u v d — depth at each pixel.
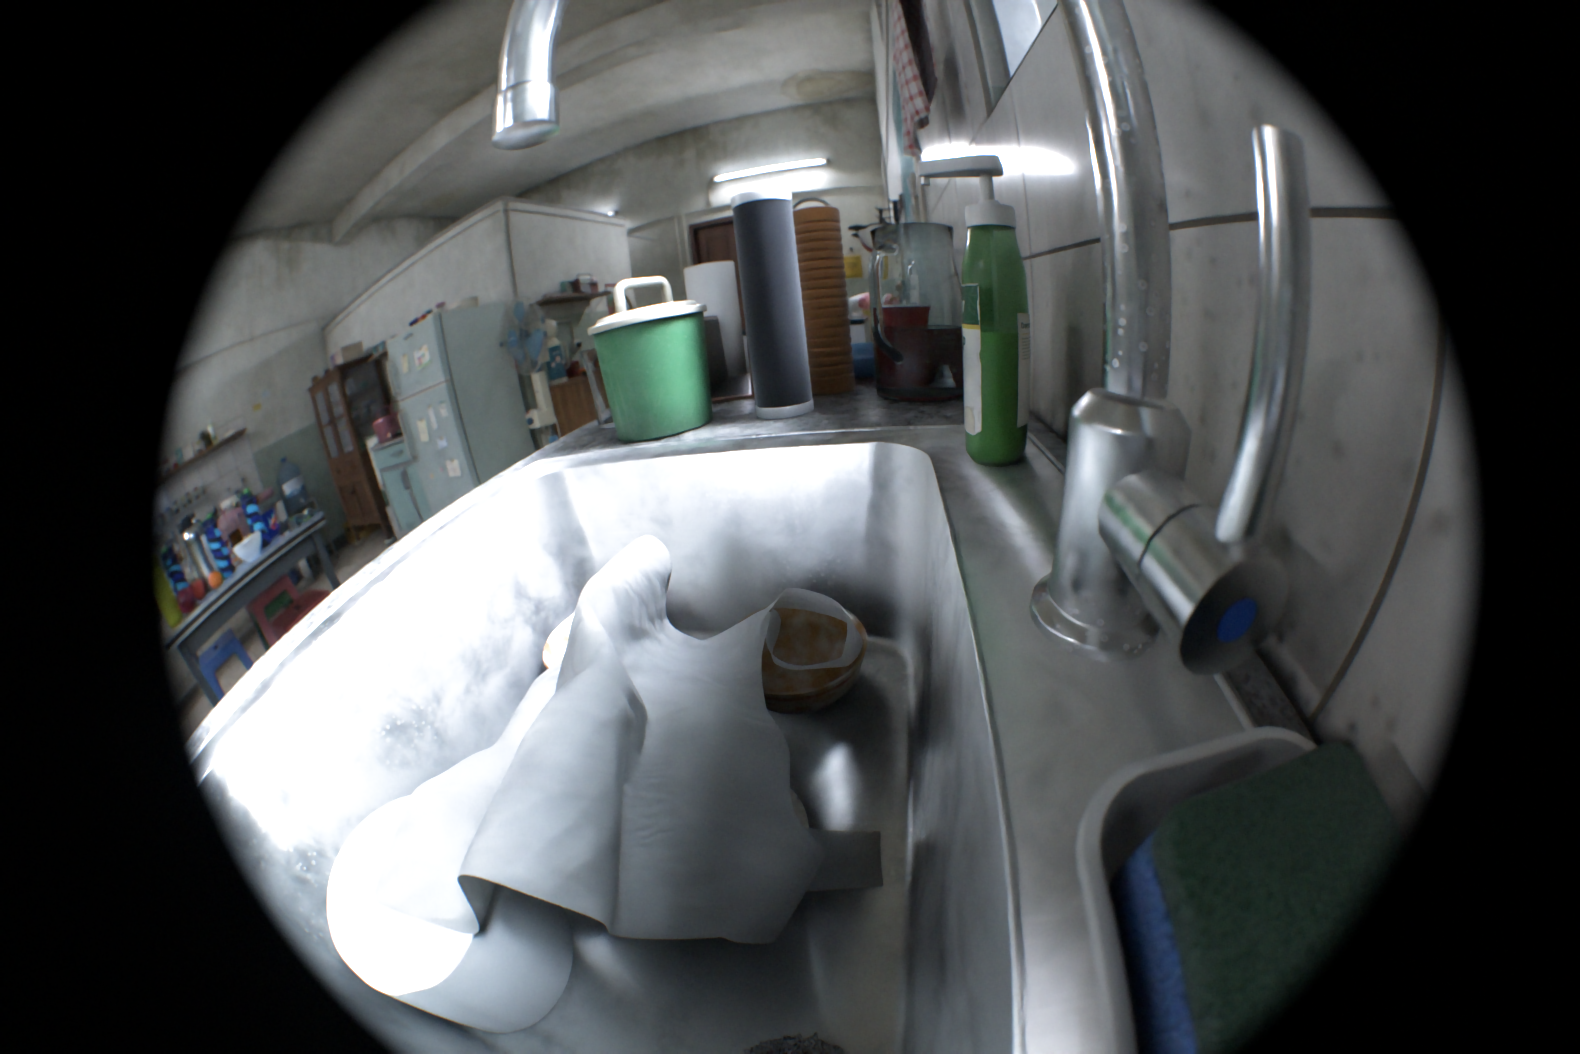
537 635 0.400
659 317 0.407
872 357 0.656
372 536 2.953
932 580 0.290
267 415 1.877
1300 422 0.095
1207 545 0.076
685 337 0.439
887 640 0.435
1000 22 0.266
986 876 0.095
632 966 0.180
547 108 0.088
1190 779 0.075
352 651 0.198
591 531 0.441
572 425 2.730
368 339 2.354
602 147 3.415
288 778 0.121
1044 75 0.200
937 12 0.383
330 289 2.265
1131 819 0.078
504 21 0.970
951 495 0.264
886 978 0.175
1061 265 0.292
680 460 0.396
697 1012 0.157
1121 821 0.078
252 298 1.377
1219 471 0.149
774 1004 0.164
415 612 0.261
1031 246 0.350
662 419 0.460
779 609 0.415
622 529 0.434
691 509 0.415
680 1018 0.153
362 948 0.082
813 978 0.179
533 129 0.092
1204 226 0.119
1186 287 0.147
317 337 2.277
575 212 2.612
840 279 0.522
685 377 0.456
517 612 0.376
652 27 1.445
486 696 0.321
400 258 3.048
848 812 0.282
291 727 0.135
